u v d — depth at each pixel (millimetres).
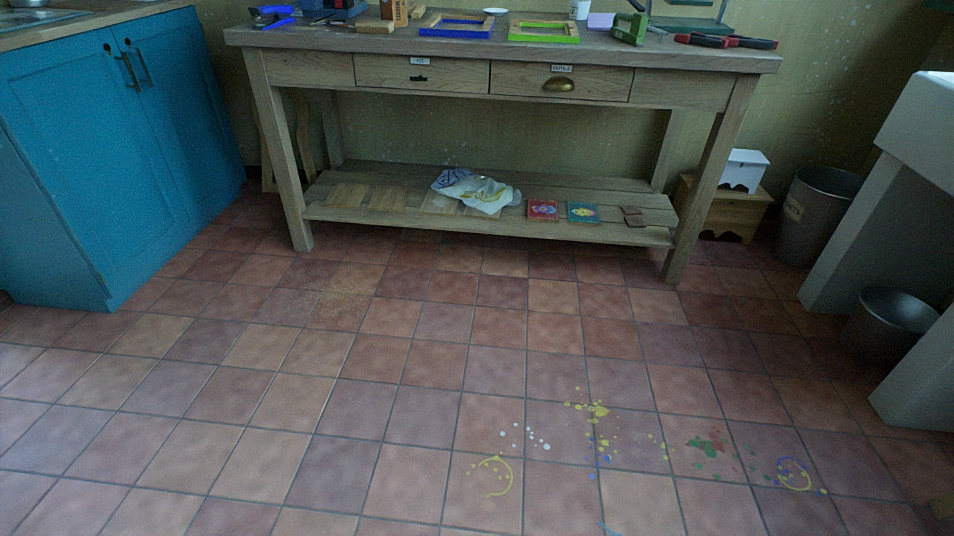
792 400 1430
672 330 1663
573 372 1498
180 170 1868
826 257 1678
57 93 1347
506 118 2147
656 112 2055
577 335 1631
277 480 1190
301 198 1870
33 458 1221
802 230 1898
